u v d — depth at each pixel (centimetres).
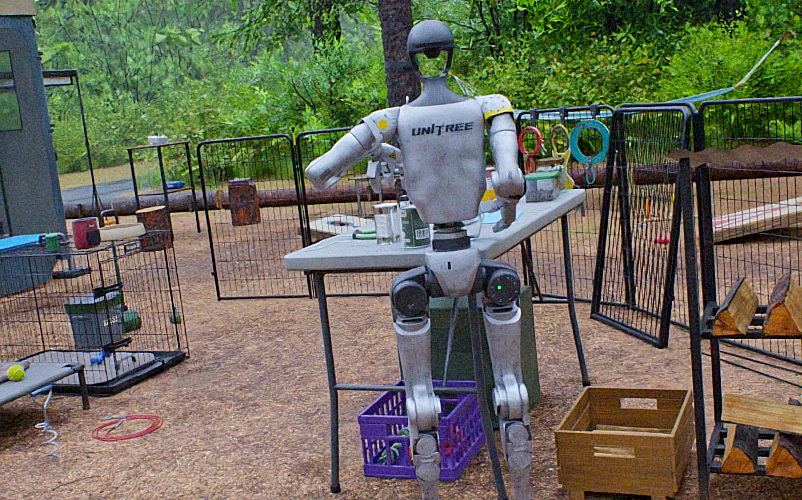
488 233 275.4
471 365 327.4
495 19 1459.4
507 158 226.0
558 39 1247.7
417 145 229.1
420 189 231.4
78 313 491.7
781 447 244.2
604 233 459.6
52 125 757.2
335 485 289.8
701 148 391.0
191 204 1180.3
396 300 237.8
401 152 232.2
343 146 230.0
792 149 236.1
